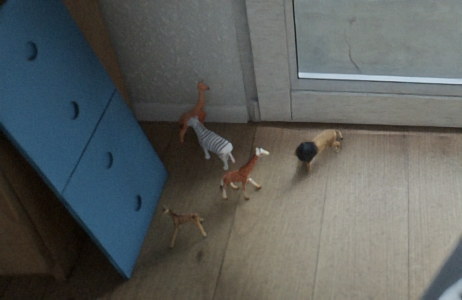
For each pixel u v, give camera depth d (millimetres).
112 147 1214
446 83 1514
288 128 1557
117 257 1209
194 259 1286
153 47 1395
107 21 1343
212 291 1240
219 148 1409
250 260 1291
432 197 1437
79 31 1139
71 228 1237
